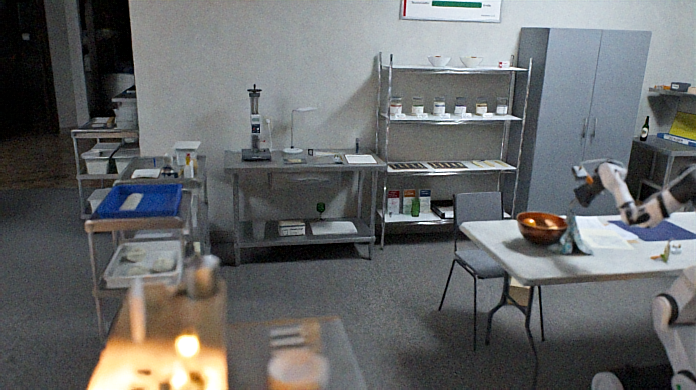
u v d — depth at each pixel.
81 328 3.365
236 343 1.614
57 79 8.806
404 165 4.688
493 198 3.612
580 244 2.792
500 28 4.721
